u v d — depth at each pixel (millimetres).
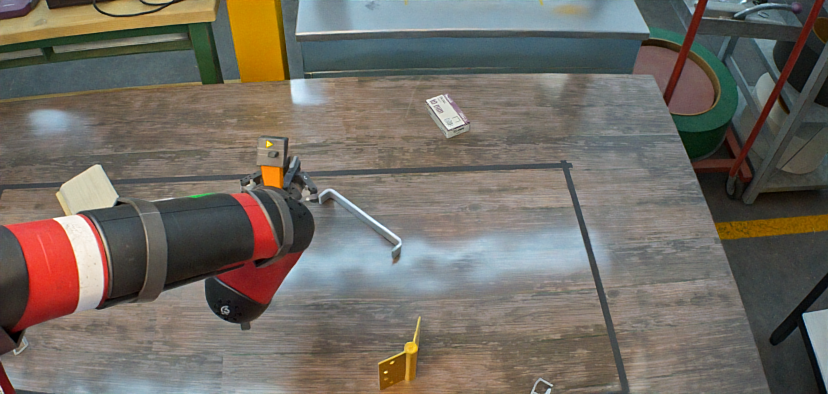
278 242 718
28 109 1468
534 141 1456
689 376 1115
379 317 1176
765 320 2028
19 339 476
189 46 1665
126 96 1502
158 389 1059
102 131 1428
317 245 1265
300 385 1086
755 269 2157
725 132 2332
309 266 1235
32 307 474
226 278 791
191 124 1449
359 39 1630
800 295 2091
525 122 1492
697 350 1148
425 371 1114
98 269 527
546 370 1122
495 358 1134
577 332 1170
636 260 1271
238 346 1124
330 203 1328
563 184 1384
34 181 1328
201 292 1186
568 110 1523
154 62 2697
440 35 1629
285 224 724
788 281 2127
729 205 2334
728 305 1210
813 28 2025
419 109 1502
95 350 1093
